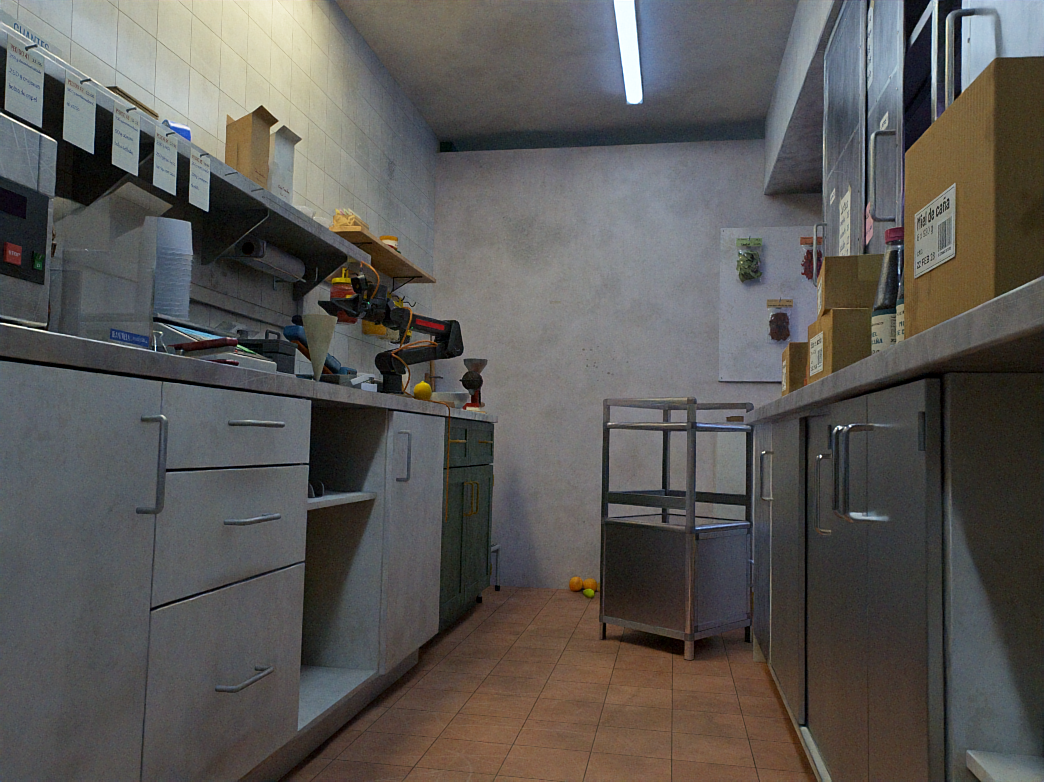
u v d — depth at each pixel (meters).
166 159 1.777
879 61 2.069
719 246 4.382
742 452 3.997
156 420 1.264
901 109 1.855
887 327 1.298
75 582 1.137
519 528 4.483
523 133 4.643
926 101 2.183
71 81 1.503
